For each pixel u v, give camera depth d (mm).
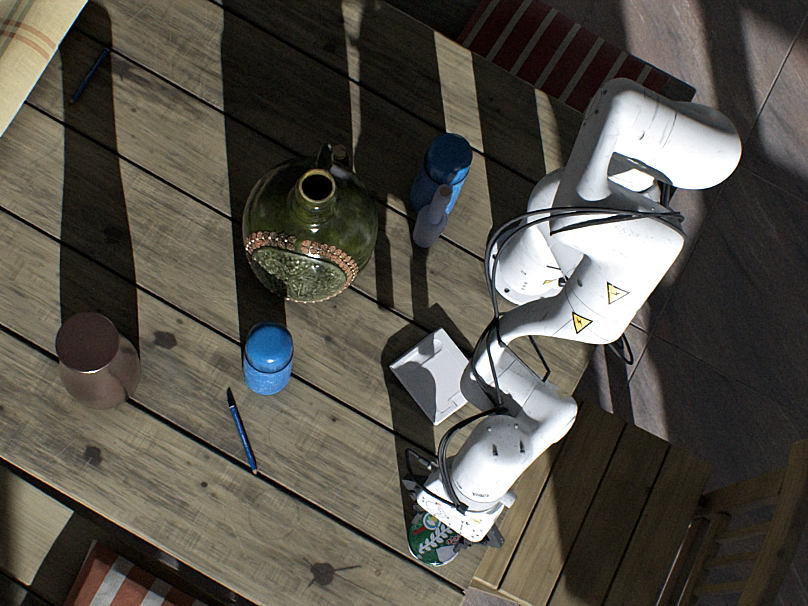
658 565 2247
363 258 1802
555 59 2374
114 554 2106
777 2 3065
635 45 2993
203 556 1849
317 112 2034
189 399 1901
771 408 2817
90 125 1985
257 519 1870
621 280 1434
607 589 2228
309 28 2067
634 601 2227
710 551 2188
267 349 1731
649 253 1414
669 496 2280
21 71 1932
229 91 2025
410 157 2034
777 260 2904
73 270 1927
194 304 1936
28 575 2120
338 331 1953
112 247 1943
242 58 2041
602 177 1406
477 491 1562
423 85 2067
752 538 2742
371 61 2066
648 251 1413
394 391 1940
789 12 3062
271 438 1901
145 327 1919
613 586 2229
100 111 1992
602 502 2263
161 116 2002
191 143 1997
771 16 3054
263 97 2029
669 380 2805
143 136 1991
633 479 2279
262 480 1885
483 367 1546
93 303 1918
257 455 1893
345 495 1894
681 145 1431
